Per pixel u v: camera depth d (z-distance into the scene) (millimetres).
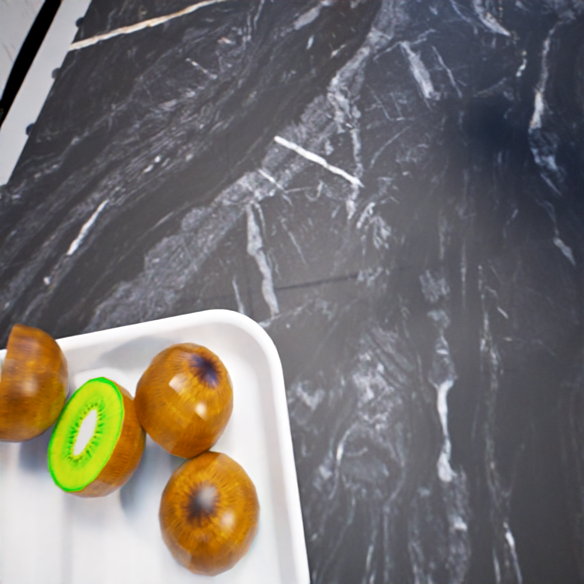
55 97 457
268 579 315
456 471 336
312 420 351
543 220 395
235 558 300
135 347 352
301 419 351
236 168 423
